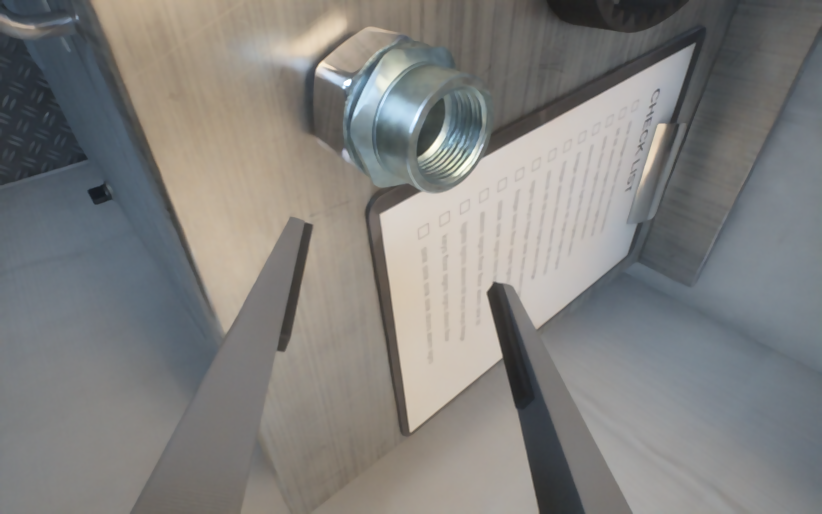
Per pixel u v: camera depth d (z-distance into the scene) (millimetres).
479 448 400
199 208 167
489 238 294
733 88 389
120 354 502
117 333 526
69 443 422
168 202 159
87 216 726
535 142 274
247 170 171
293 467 289
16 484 394
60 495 385
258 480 387
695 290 507
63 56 344
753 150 396
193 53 141
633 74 310
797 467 374
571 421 81
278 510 368
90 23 124
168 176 155
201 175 161
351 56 158
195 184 162
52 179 829
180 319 539
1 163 808
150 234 411
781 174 401
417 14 185
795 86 363
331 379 269
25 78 774
